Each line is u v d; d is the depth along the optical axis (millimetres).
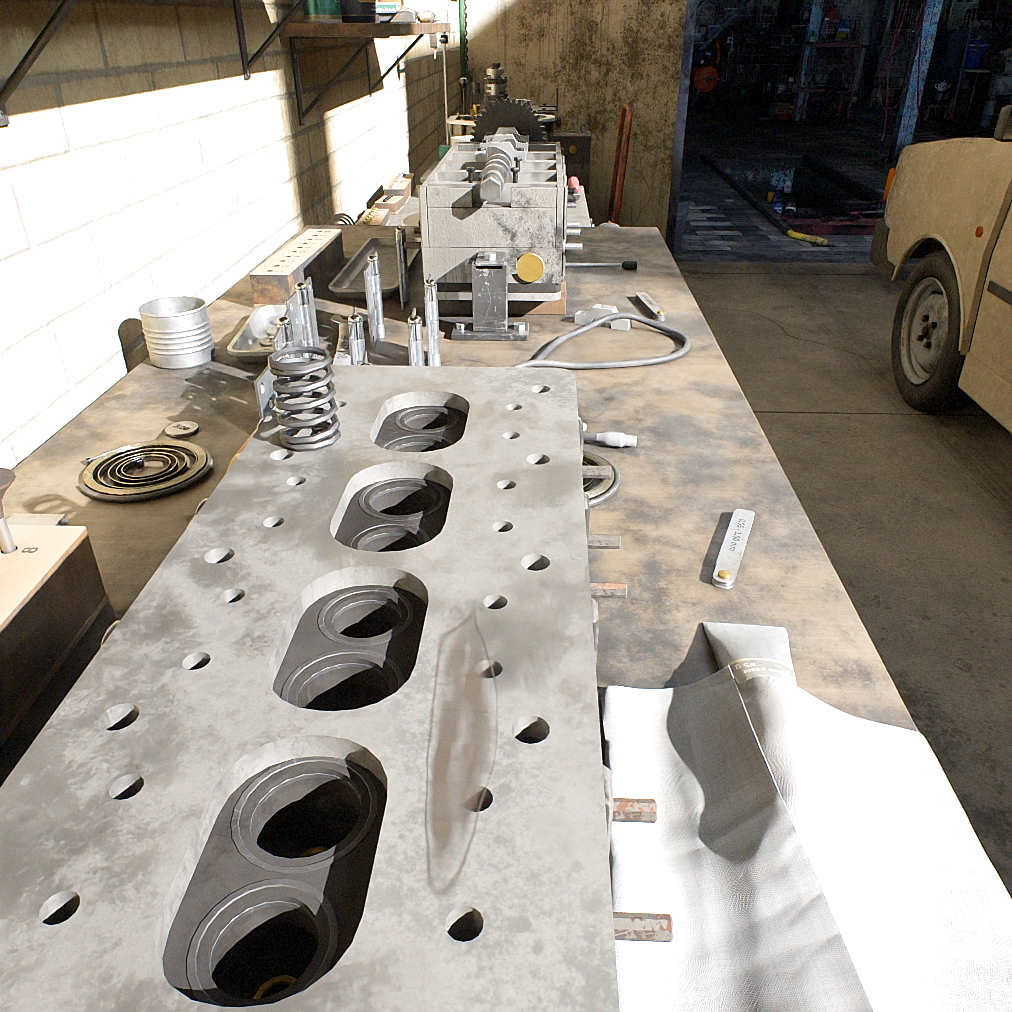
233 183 1240
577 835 213
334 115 1817
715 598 536
